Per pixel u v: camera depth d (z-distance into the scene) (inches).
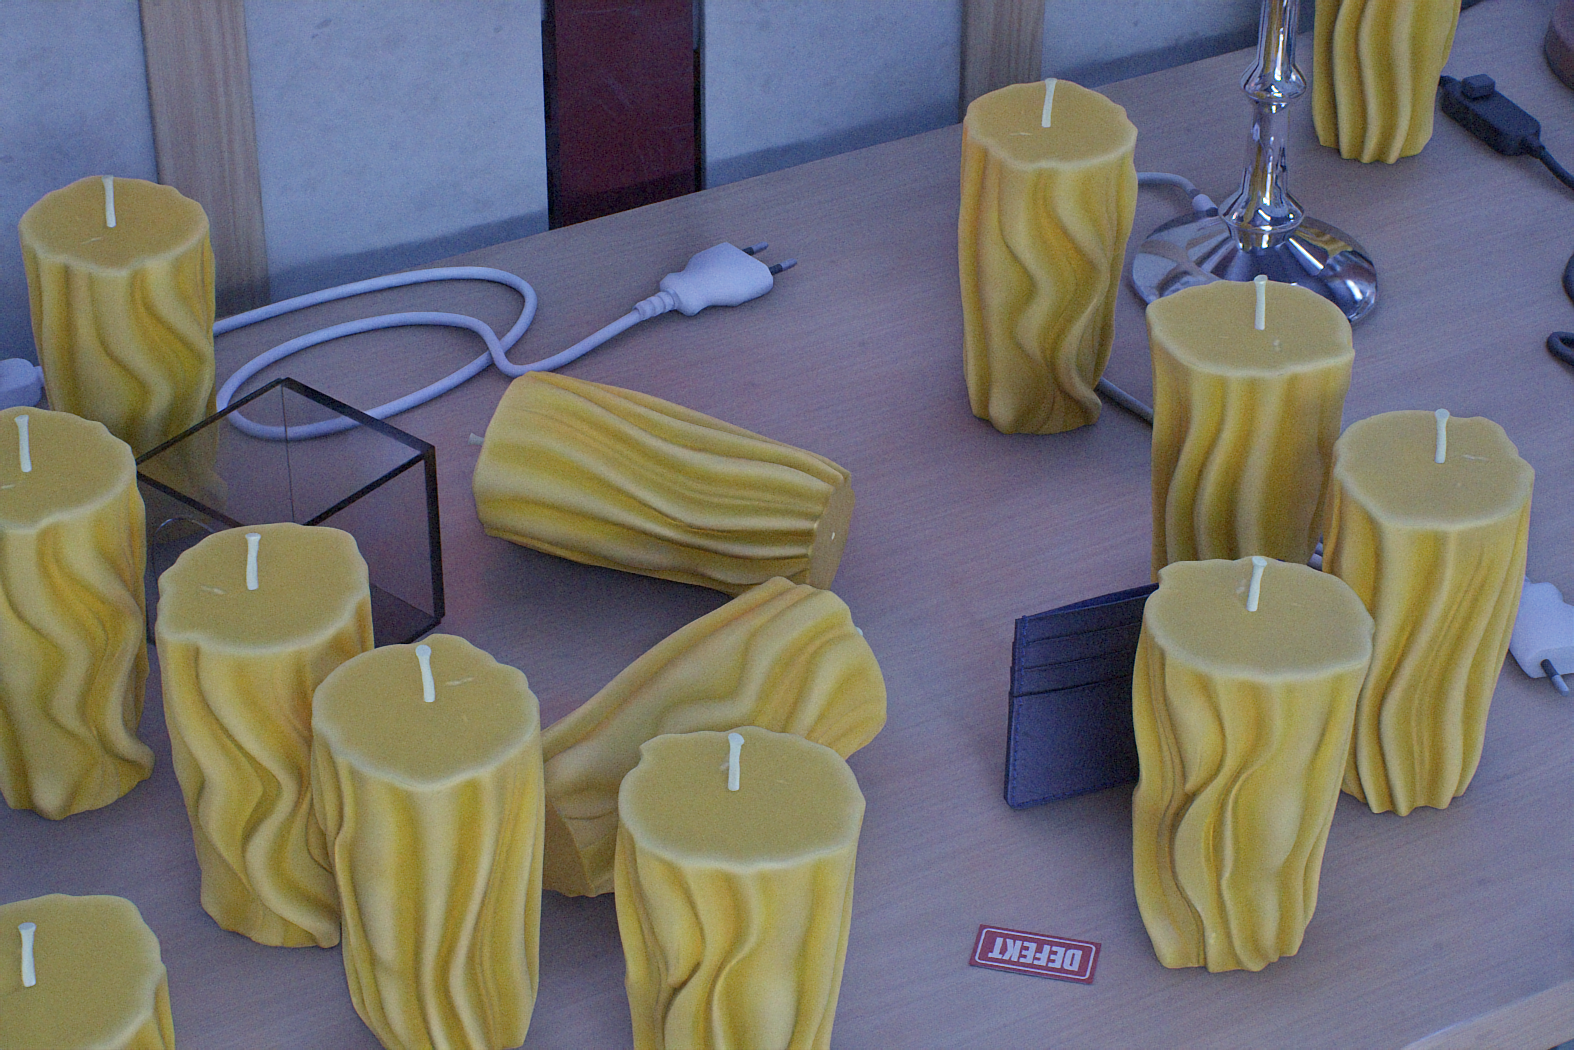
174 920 43.82
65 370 48.99
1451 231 58.90
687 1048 38.83
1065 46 65.06
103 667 44.35
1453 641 44.00
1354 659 40.16
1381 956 43.37
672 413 49.52
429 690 39.26
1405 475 43.43
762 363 55.18
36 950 35.80
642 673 44.42
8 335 56.75
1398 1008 42.56
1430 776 45.49
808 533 48.16
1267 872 41.84
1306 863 42.38
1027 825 45.50
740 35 61.13
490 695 39.50
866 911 44.04
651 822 37.60
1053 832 45.38
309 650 40.41
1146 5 65.55
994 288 51.75
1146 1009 42.53
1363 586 43.76
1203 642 40.43
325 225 58.78
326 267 59.22
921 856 44.96
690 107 61.36
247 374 54.59
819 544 48.49
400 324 56.02
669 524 48.64
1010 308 51.91
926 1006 42.56
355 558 41.78
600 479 48.76
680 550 48.85
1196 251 56.84
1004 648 48.79
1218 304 46.93
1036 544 50.96
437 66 58.28
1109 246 51.71
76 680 43.90
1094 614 44.29
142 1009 35.05
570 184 60.90
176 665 40.73
